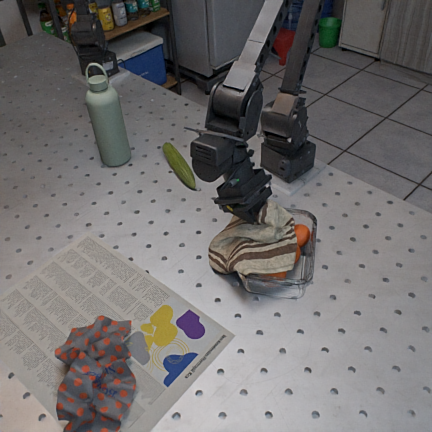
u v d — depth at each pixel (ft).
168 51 9.408
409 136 7.814
